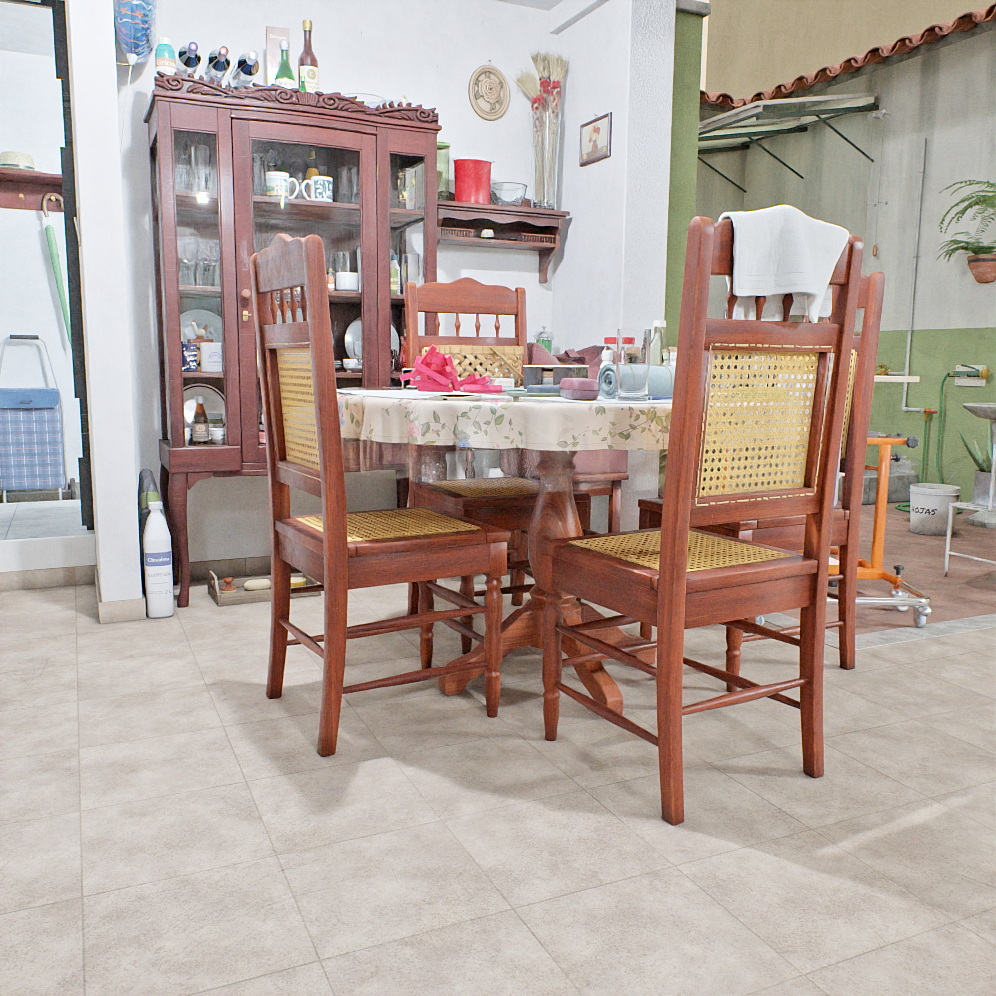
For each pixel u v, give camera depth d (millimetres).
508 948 1329
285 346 2019
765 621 3025
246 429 3125
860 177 6013
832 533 2453
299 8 3388
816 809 1753
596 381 1921
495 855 1578
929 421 5628
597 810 1740
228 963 1290
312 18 3412
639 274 3507
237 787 1818
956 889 1491
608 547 1932
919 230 5620
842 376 1768
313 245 1801
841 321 1749
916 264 5634
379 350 3286
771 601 1790
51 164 5076
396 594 3323
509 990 1240
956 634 2902
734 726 2149
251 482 3555
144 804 1745
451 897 1454
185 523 3087
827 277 1683
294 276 1903
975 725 2170
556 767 1922
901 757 1989
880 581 3600
